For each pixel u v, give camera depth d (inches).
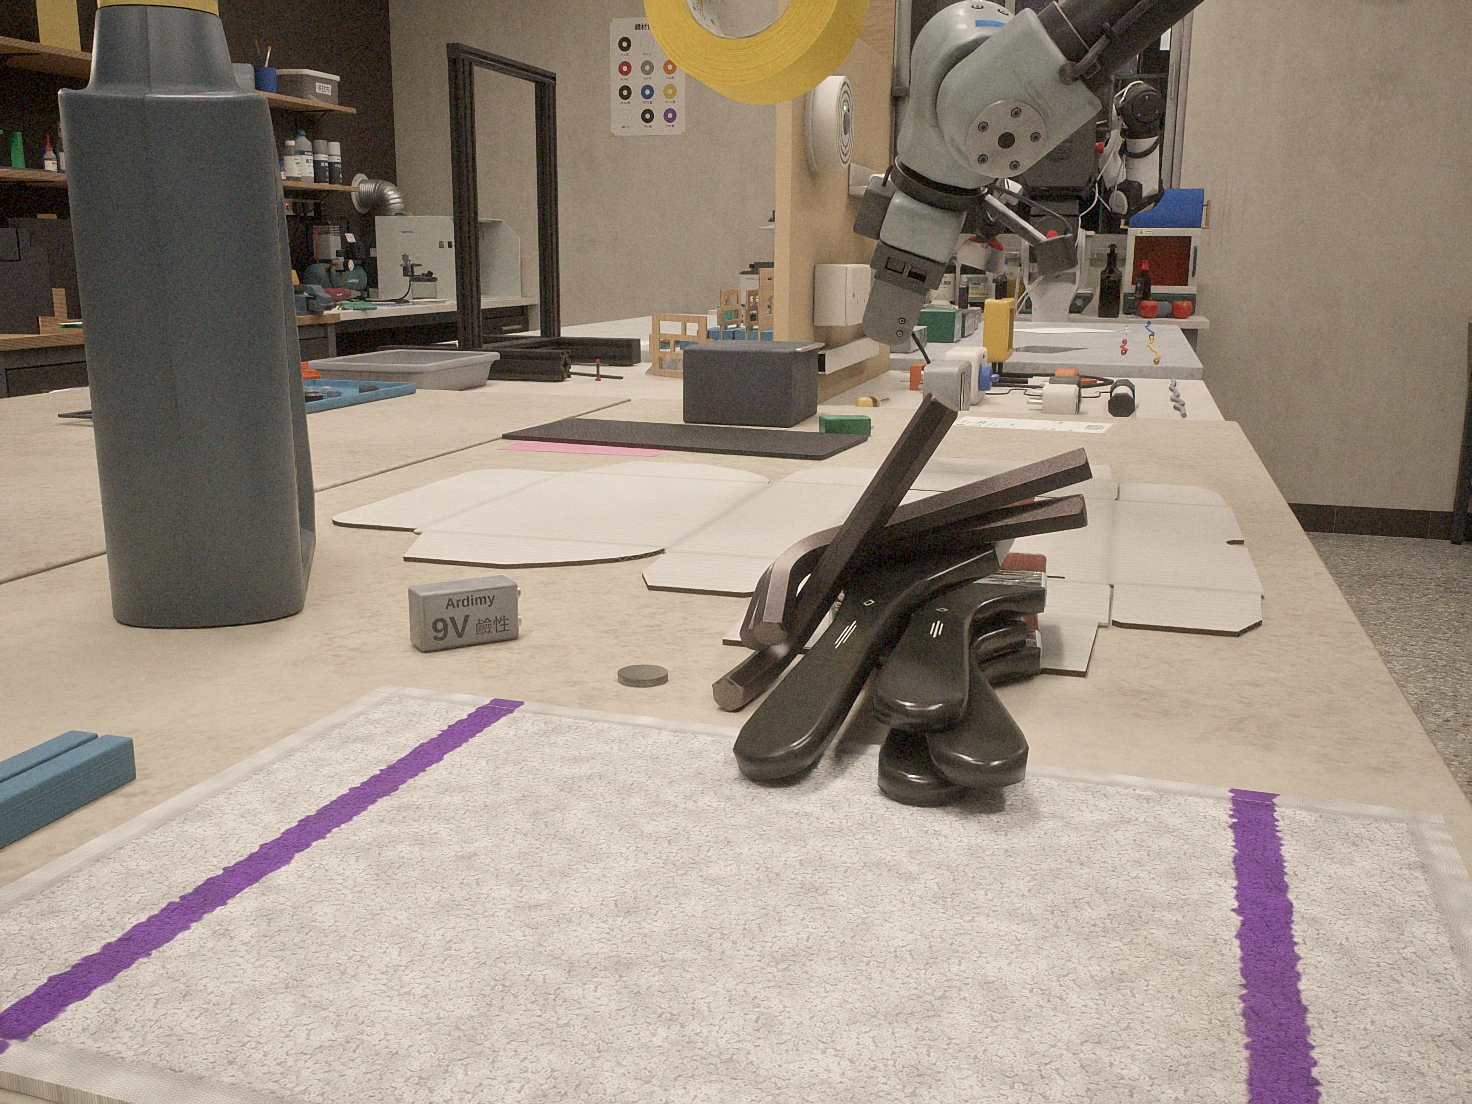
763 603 19.87
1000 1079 10.65
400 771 16.81
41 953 12.42
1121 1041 11.17
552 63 202.30
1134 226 174.96
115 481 22.92
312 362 67.16
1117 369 82.34
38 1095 10.58
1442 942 12.83
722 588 26.26
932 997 11.81
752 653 20.77
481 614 22.62
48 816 15.55
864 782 16.58
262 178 22.55
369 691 20.35
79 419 51.95
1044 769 17.05
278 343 23.35
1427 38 170.18
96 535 31.16
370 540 30.87
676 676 21.19
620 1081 10.58
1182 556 29.37
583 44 200.39
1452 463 179.57
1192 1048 11.08
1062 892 13.77
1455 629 138.24
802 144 59.58
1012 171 33.71
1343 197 176.56
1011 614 20.84
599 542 30.35
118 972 12.11
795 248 59.65
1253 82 176.68
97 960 12.31
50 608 24.86
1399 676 122.62
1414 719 19.50
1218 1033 11.30
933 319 100.11
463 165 74.86
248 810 15.61
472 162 76.12
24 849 14.94
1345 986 12.04
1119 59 32.62
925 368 59.13
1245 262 181.47
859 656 18.06
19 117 140.89
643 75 198.81
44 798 15.48
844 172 68.44
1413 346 177.94
